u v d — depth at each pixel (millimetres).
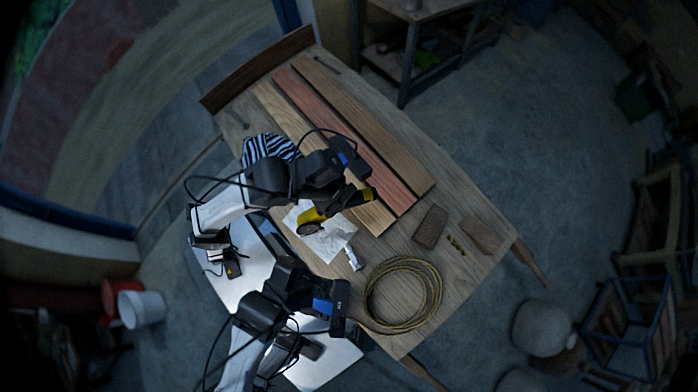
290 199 339
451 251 748
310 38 997
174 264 1231
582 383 867
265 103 882
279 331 301
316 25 1112
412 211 790
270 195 333
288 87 906
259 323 274
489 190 1413
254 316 277
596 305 989
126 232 1175
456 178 825
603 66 2032
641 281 952
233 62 1797
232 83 872
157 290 1151
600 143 1564
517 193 1406
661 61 1310
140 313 821
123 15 1782
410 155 808
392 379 1059
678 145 946
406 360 650
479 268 727
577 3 2568
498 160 1478
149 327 1032
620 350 889
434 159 847
